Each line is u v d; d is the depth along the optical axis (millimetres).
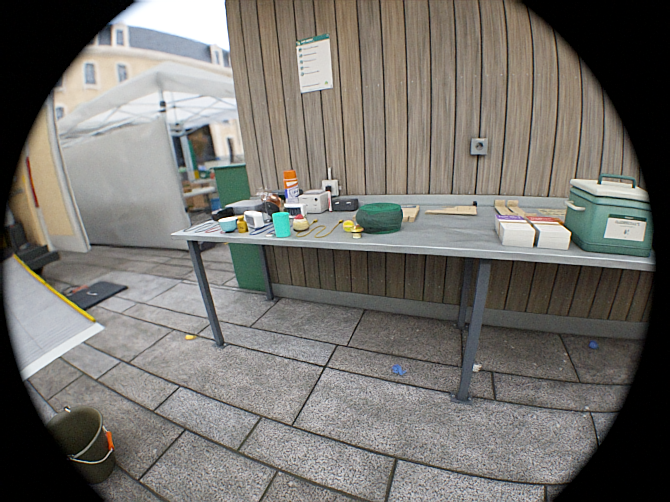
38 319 1967
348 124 1627
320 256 2053
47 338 1838
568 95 1163
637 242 753
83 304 2418
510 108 1295
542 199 1382
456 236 1072
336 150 1714
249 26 1593
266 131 1833
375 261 1904
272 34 1568
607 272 1382
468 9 1179
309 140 1751
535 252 869
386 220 1139
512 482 890
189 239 1431
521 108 1275
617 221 763
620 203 741
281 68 1639
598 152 1201
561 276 1495
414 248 1011
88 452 885
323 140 1719
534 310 1626
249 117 1838
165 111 2940
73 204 2435
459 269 1712
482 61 1260
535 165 1349
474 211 1368
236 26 1620
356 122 1606
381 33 1376
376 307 2045
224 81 3852
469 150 1446
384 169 1652
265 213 1630
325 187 1762
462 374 1205
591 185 816
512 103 1283
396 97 1477
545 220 989
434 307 1874
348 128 1636
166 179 3263
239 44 1662
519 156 1363
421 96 1430
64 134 4126
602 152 1196
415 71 1391
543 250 879
